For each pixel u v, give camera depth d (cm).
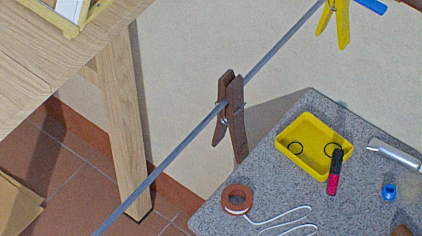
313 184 151.9
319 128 157.9
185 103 200.5
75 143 254.5
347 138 157.1
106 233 237.8
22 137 256.0
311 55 157.9
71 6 162.9
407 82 145.5
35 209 240.5
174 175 230.3
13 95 157.6
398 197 150.1
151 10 183.4
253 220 148.2
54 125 258.2
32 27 166.7
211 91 189.4
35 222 240.1
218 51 177.1
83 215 241.1
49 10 165.0
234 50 173.1
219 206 149.8
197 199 230.6
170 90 201.0
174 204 242.6
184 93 197.7
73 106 243.8
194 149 212.8
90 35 165.2
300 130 158.0
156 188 243.5
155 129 219.5
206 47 179.1
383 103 153.4
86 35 165.3
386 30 140.5
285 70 166.3
